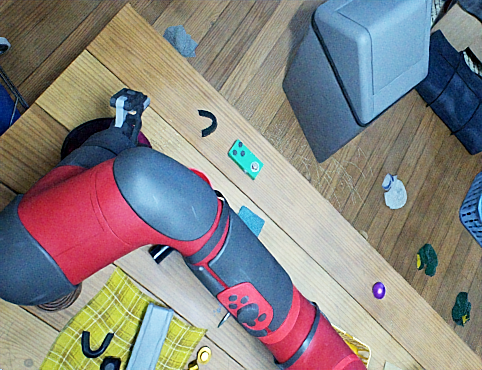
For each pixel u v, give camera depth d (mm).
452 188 2470
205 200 531
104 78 1176
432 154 2445
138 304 1138
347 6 1511
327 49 1567
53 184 522
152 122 1205
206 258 544
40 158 1104
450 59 2311
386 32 1429
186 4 2005
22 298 486
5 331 1043
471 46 2352
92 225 473
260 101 2081
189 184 516
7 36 1744
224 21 2062
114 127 668
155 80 1221
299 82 1912
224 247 555
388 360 1392
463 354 1506
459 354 1500
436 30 2425
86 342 1088
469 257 2456
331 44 1532
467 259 2448
